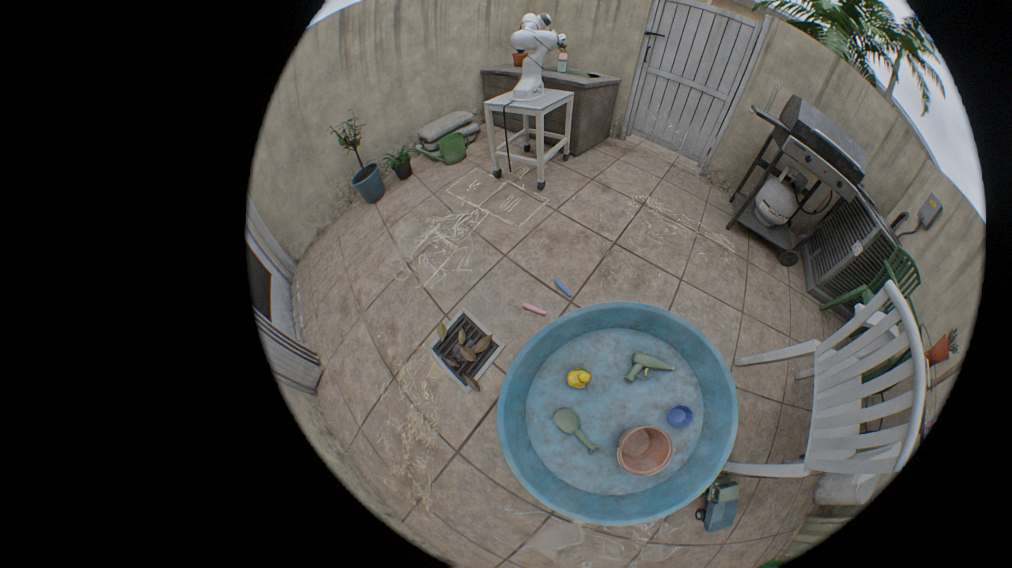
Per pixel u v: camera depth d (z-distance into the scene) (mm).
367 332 483
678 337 768
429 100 1154
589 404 615
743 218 1337
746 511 265
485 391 557
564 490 345
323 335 305
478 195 1166
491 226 1039
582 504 301
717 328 902
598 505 311
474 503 224
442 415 435
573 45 1491
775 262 1287
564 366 692
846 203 1039
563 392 627
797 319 992
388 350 493
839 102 795
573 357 721
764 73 1016
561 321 664
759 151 1396
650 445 524
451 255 874
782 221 1231
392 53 604
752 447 511
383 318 563
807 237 1081
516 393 522
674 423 582
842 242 978
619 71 1517
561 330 683
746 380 736
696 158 1751
